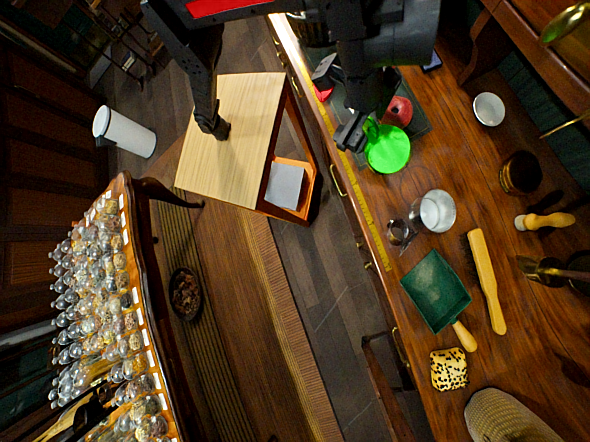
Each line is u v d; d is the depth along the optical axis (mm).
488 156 372
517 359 324
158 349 773
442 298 379
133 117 2172
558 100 304
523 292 331
